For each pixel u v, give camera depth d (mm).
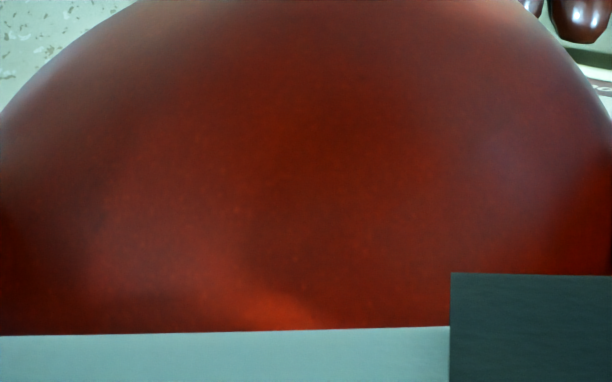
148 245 87
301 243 84
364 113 86
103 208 89
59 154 93
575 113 97
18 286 92
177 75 91
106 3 363
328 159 85
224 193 86
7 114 103
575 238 92
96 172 91
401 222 85
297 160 85
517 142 90
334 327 84
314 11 92
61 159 93
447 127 87
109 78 96
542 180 90
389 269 85
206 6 97
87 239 89
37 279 91
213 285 85
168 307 86
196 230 86
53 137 95
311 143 85
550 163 91
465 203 86
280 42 90
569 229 91
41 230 92
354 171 85
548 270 90
